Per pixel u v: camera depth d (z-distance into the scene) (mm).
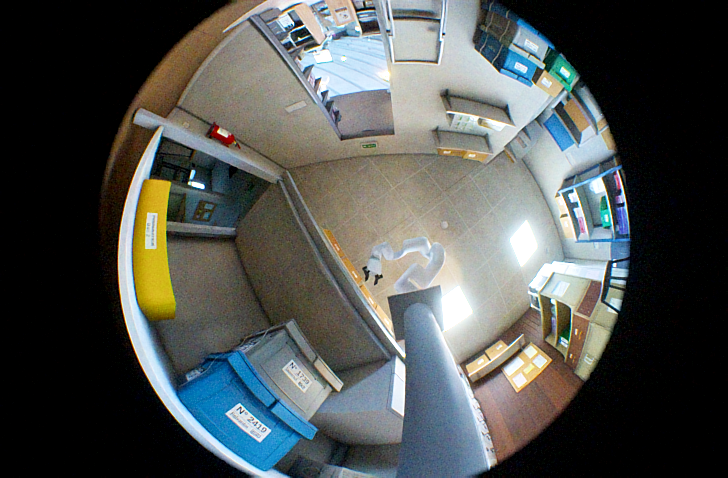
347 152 2265
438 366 198
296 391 237
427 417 93
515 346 1106
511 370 859
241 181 3117
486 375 1149
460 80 714
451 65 587
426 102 1118
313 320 705
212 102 646
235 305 625
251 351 252
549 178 1231
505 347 1211
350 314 621
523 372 651
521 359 870
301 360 330
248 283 810
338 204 2436
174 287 309
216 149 346
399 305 560
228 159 426
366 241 2308
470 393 772
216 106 731
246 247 839
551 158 984
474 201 1969
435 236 2091
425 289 542
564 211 980
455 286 1976
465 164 2013
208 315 429
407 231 2185
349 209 2391
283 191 732
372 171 2343
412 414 113
